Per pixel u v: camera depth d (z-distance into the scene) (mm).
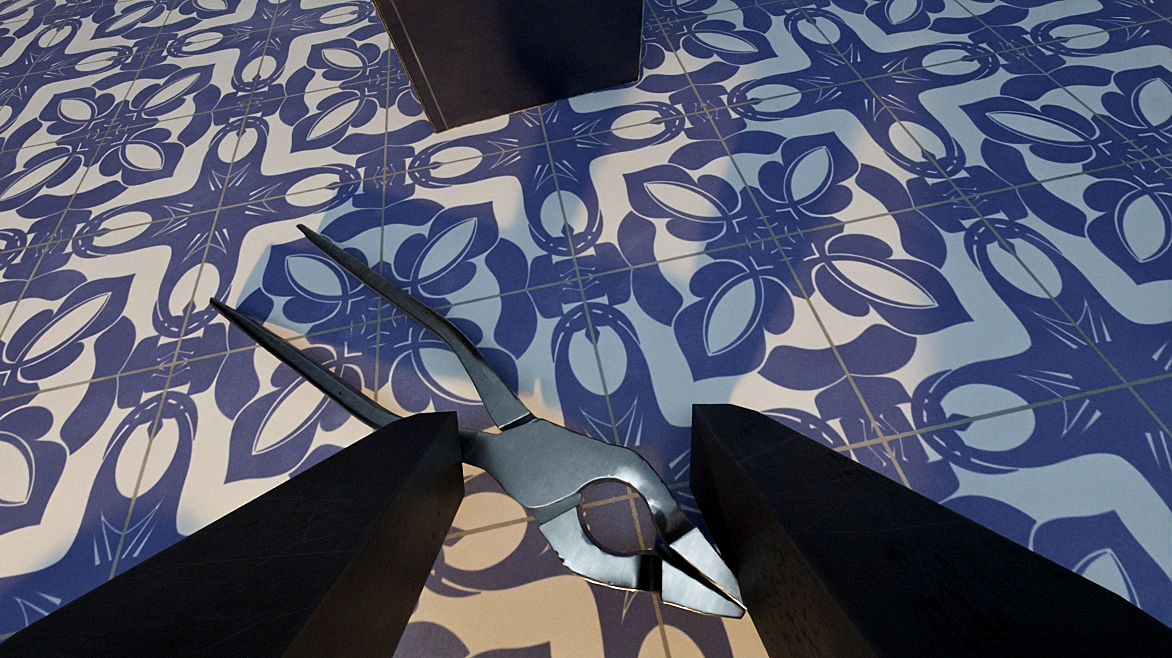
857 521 57
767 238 151
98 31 263
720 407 98
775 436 83
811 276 142
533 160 179
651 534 110
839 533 55
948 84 182
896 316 133
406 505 70
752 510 67
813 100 183
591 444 101
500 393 110
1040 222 145
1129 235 140
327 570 51
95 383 144
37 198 192
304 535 58
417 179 179
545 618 103
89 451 132
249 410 135
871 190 158
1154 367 120
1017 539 103
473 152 184
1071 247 140
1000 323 129
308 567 52
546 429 104
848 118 176
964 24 200
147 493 125
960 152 163
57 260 173
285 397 136
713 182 165
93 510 124
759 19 215
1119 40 186
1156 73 175
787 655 56
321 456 126
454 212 168
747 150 172
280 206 178
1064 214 146
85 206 187
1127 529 102
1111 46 185
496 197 171
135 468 129
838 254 146
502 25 160
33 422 139
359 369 139
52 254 174
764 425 88
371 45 231
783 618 57
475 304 147
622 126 185
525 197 169
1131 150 157
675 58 205
